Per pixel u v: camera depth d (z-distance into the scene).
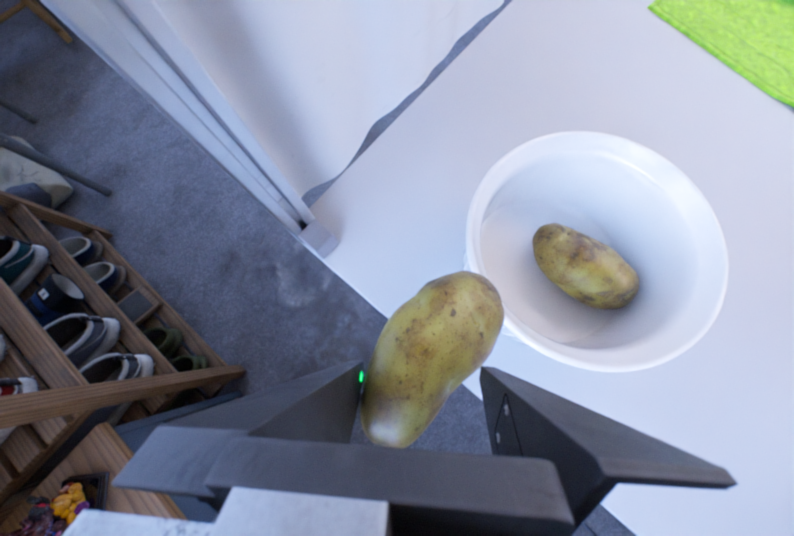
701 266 0.218
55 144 1.263
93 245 1.024
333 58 0.239
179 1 0.150
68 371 0.532
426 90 0.368
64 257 0.822
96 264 0.977
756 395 0.272
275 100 0.223
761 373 0.276
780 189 0.319
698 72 0.359
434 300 0.137
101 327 0.714
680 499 0.255
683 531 0.249
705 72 0.359
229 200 1.166
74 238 1.004
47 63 1.376
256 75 0.200
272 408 0.064
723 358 0.280
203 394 0.993
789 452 0.260
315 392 0.081
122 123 1.276
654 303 0.241
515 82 0.366
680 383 0.277
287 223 0.272
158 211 1.166
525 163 0.247
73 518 0.470
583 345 0.244
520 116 0.354
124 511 0.502
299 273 1.082
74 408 0.497
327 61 0.234
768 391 0.272
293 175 0.305
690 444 0.264
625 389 0.277
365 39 0.263
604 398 0.276
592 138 0.240
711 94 0.351
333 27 0.223
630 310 0.262
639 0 0.390
